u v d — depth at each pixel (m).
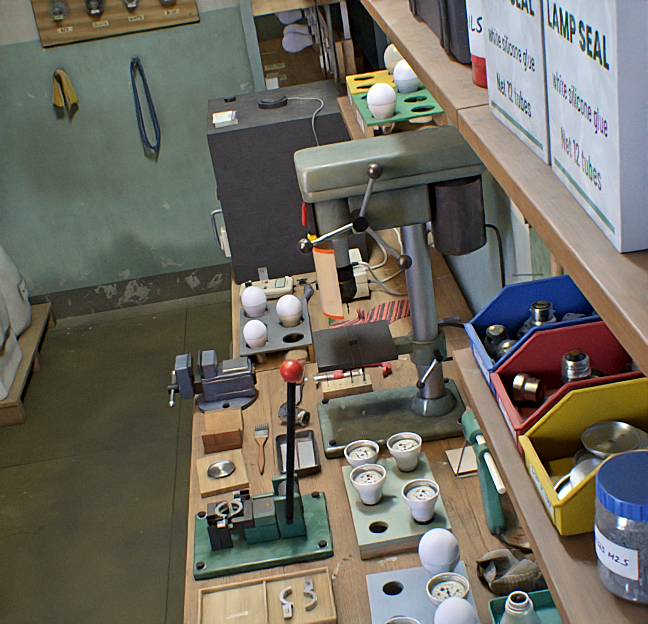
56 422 3.791
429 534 1.455
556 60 0.642
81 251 4.483
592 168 0.598
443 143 1.663
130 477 3.395
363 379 2.037
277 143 2.505
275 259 2.636
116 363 4.144
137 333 4.363
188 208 4.441
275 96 2.642
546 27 0.654
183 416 3.696
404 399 1.962
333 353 1.831
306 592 1.535
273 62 3.761
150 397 3.855
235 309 2.529
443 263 2.592
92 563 3.022
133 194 4.393
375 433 1.872
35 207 4.379
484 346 1.141
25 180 4.325
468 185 1.701
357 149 1.701
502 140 0.775
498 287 2.014
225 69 4.198
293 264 2.647
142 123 4.203
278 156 2.519
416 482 1.626
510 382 1.035
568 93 0.626
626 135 0.540
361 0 1.471
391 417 1.912
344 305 2.460
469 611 1.319
